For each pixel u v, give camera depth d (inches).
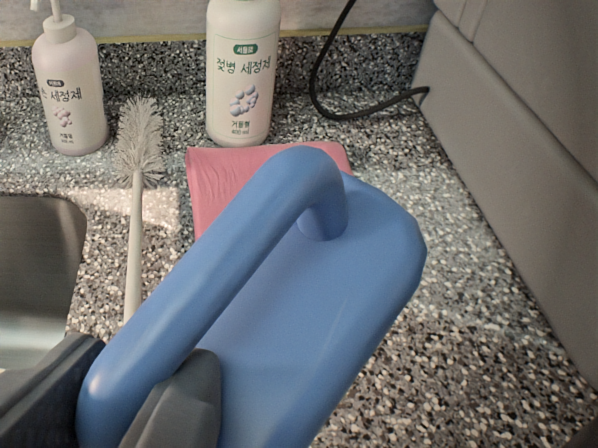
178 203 15.90
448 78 15.39
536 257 11.43
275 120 18.77
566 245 10.49
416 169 16.01
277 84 19.87
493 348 11.33
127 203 16.13
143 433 3.19
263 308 5.10
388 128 17.73
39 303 21.35
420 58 17.32
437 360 11.25
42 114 20.70
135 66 20.16
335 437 10.25
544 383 10.65
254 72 15.61
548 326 11.60
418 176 15.76
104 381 3.88
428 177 15.68
